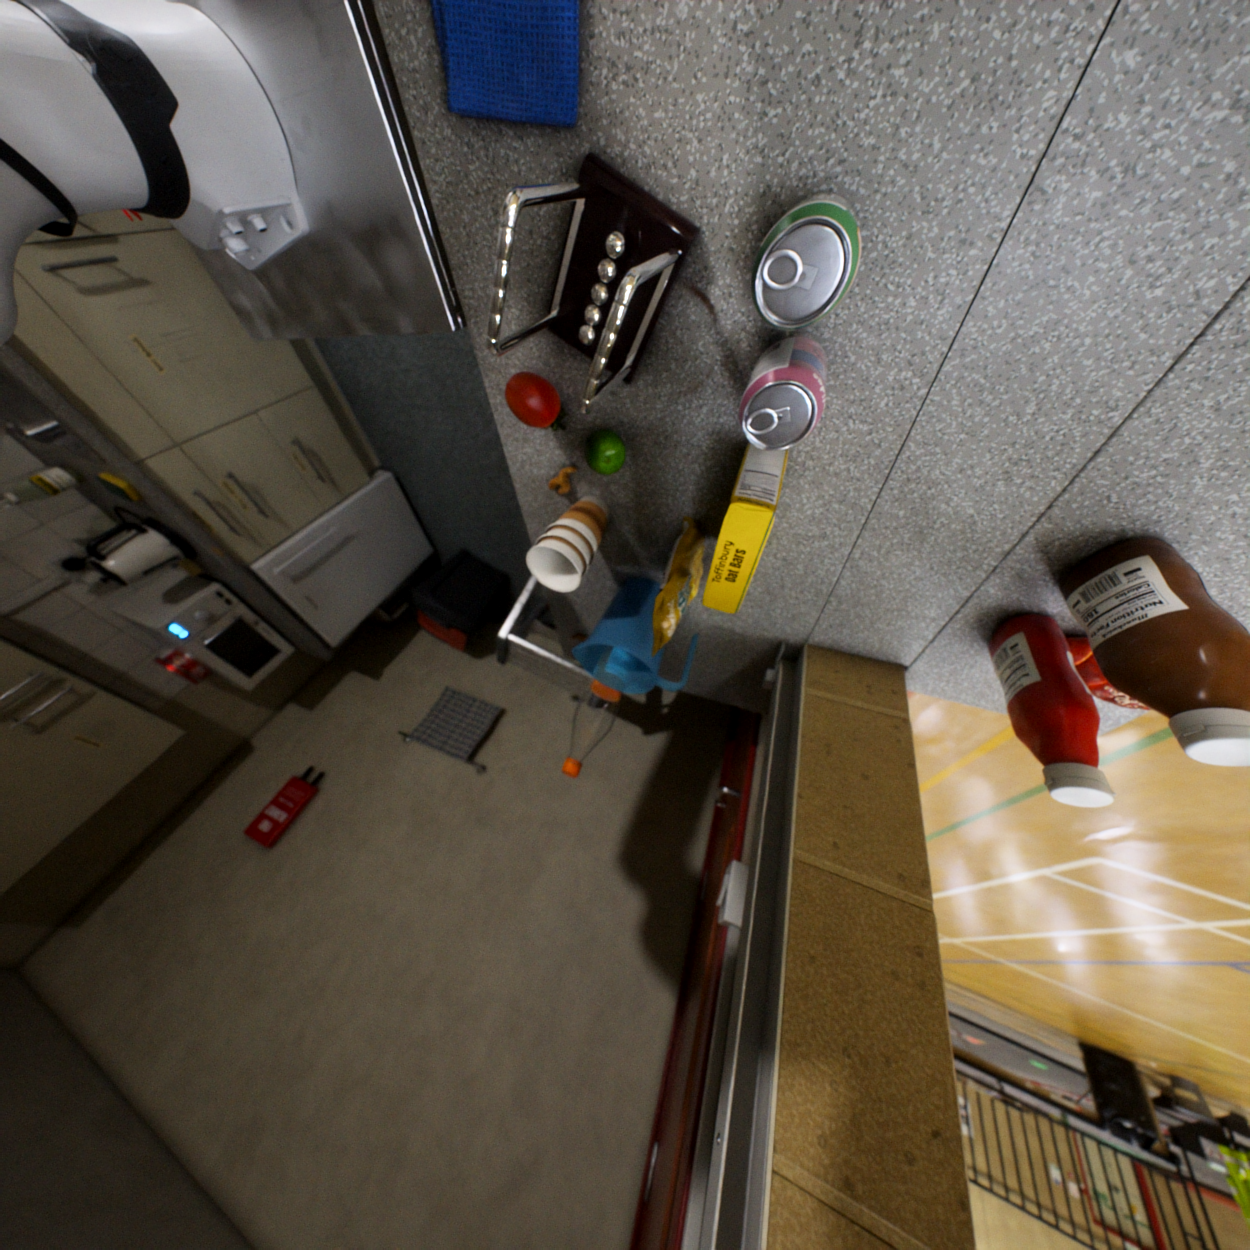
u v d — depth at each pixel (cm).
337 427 178.8
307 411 166.0
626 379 42.5
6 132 28.0
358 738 219.7
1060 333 29.8
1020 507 38.8
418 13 30.4
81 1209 101.2
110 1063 140.4
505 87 30.7
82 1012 150.6
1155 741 154.1
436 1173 117.6
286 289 53.7
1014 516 39.5
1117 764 169.3
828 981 37.1
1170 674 30.4
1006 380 32.7
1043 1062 726.5
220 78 36.4
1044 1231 1265.4
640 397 45.0
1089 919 276.1
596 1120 121.5
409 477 209.8
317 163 41.4
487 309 44.4
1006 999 510.7
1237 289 25.7
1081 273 27.4
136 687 176.9
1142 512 35.5
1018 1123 1408.0
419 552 234.6
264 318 58.7
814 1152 30.8
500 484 188.2
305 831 188.3
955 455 37.7
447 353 149.2
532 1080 128.3
